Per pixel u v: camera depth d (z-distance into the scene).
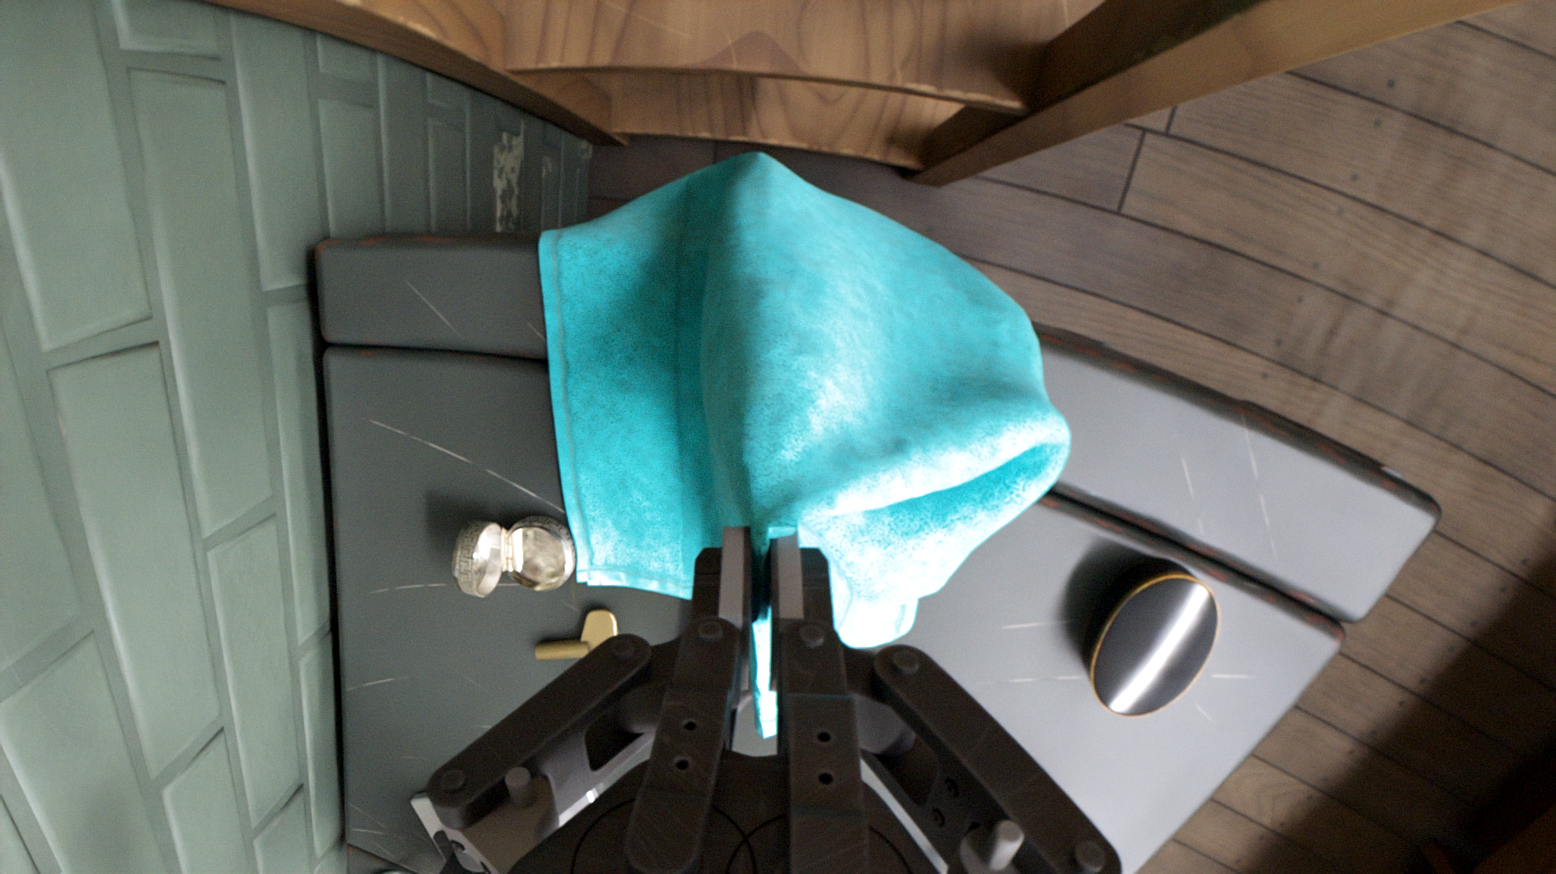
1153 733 0.163
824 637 0.106
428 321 0.267
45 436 0.238
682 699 0.112
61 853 0.342
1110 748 0.180
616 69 0.257
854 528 0.176
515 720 0.136
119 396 0.253
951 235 0.390
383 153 0.306
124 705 0.341
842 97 0.321
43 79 0.157
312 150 0.263
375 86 0.274
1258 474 0.093
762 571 0.127
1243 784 0.438
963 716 0.084
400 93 0.288
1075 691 0.182
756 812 0.100
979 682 0.211
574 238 0.207
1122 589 0.143
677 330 0.202
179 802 0.410
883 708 0.099
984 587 0.189
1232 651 0.125
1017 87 0.138
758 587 0.132
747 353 0.137
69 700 0.307
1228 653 0.127
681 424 0.228
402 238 0.246
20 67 0.149
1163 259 0.259
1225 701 0.134
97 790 0.347
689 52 0.224
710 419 0.159
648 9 0.217
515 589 0.343
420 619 0.395
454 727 0.436
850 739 0.090
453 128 0.343
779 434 0.129
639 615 0.308
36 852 0.329
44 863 0.336
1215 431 0.098
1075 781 0.199
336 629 0.488
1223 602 0.121
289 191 0.266
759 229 0.145
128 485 0.279
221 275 0.262
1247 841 0.457
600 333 0.224
